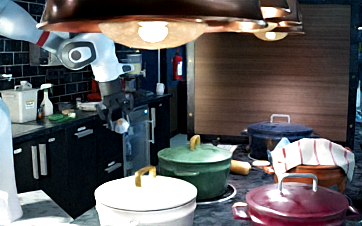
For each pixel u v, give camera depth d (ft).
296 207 2.717
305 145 4.118
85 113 10.914
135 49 17.760
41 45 4.530
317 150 4.090
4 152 4.225
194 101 7.173
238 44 6.817
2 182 4.256
